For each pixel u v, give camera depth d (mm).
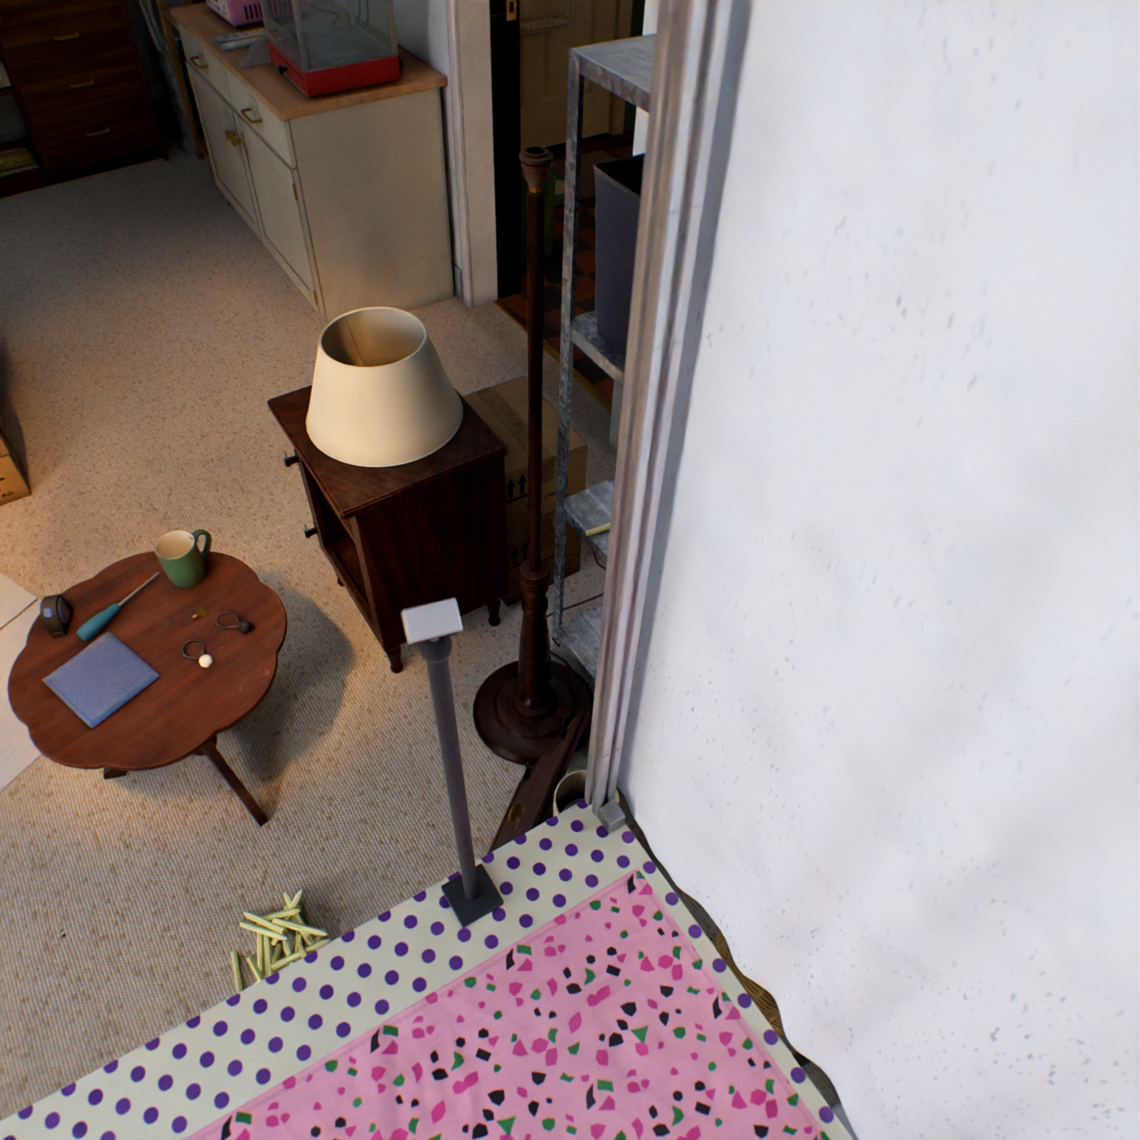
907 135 425
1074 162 363
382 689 2144
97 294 3256
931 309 460
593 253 3553
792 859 835
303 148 2614
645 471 719
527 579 1691
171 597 1778
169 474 2617
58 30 3440
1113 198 353
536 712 2025
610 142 4282
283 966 1690
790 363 565
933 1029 741
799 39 456
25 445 2683
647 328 617
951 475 492
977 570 498
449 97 2758
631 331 637
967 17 373
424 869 1850
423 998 1029
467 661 2208
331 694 2129
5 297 3232
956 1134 765
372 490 1719
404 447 1755
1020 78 368
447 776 852
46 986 1654
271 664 1678
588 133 4265
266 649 1703
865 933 772
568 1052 996
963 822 596
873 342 499
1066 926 552
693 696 877
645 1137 940
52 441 2699
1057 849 534
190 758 1999
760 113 503
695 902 1824
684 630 846
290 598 2320
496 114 2788
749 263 563
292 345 3067
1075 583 454
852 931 800
